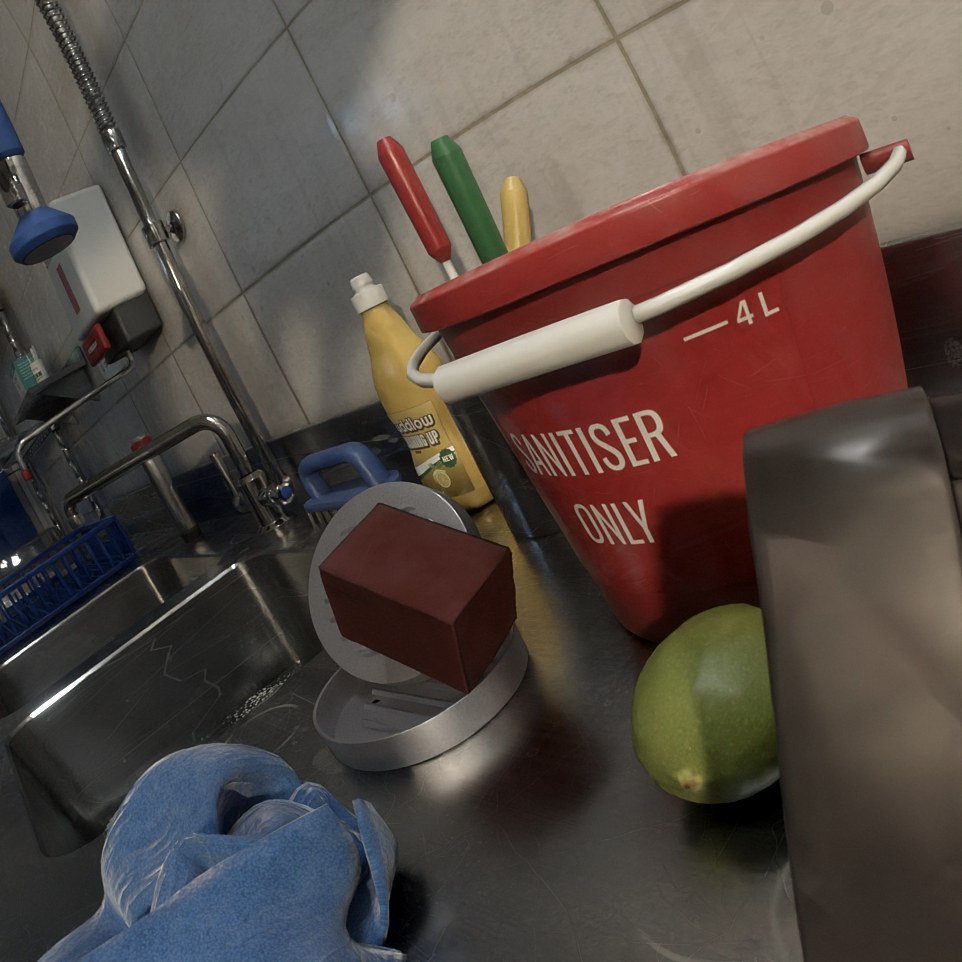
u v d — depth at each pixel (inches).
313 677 18.38
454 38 19.96
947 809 2.58
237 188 30.62
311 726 15.90
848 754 2.82
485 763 11.94
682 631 8.94
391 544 13.14
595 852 8.92
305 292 31.21
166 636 31.93
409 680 14.92
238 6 24.62
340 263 28.75
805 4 13.62
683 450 10.05
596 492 11.28
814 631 2.99
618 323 8.18
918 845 2.62
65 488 86.22
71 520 37.39
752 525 3.19
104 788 28.47
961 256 13.82
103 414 59.12
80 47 31.61
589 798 10.00
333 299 30.20
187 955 7.36
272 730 16.51
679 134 17.49
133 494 61.87
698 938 6.88
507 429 12.30
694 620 9.06
